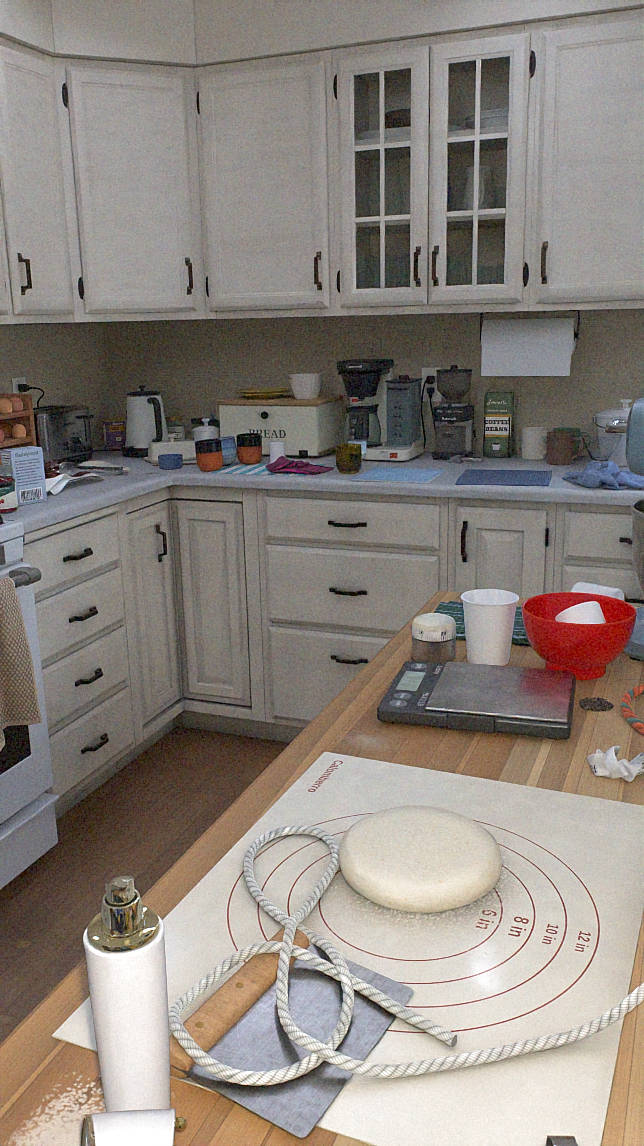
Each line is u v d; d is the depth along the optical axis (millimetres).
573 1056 633
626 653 1350
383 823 871
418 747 1094
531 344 2973
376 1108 595
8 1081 626
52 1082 624
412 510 2762
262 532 2975
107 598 2754
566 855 866
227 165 3025
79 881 2453
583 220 2683
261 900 797
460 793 982
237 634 3106
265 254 3051
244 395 3314
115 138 2946
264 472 2963
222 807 2807
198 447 2983
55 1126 589
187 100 3017
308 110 2889
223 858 875
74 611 2610
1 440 2946
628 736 1109
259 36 2877
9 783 2334
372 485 2771
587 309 2750
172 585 3144
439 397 3275
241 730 3280
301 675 3035
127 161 2975
